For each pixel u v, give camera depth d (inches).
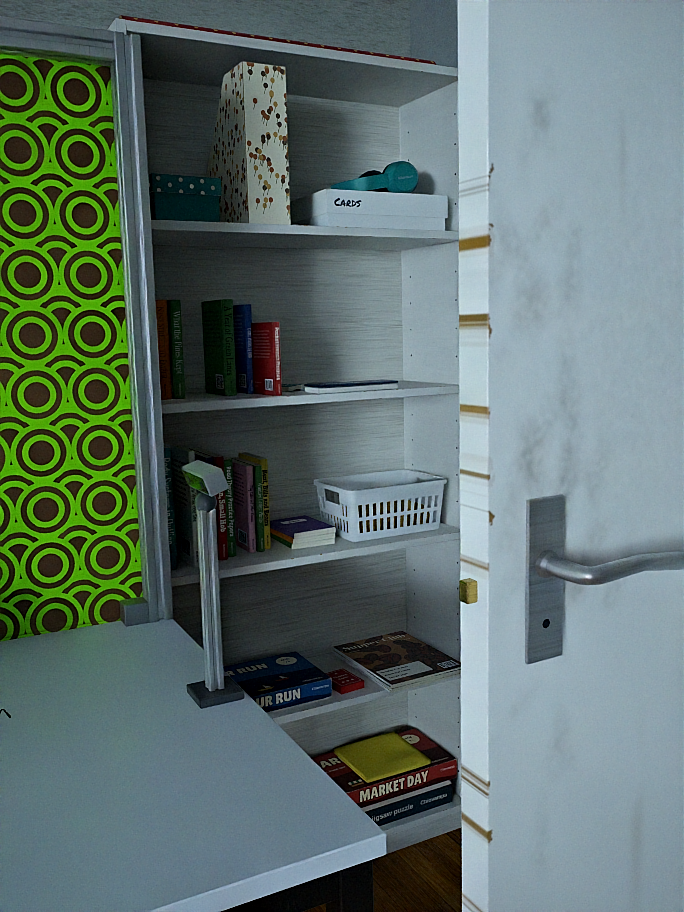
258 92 65.06
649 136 30.15
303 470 82.14
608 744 32.84
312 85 74.23
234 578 80.09
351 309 82.50
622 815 33.72
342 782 79.55
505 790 30.49
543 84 27.63
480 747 30.21
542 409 29.23
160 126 71.96
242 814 33.45
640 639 33.02
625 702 33.03
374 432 85.35
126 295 53.66
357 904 32.20
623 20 28.94
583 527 30.83
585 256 29.36
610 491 31.28
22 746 39.47
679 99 30.64
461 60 27.58
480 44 26.70
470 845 31.33
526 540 29.46
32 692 45.45
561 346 29.31
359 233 70.24
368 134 81.12
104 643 52.42
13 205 50.57
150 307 53.43
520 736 30.54
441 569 83.24
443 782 82.85
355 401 83.91
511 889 31.22
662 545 33.00
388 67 69.66
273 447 80.37
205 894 28.80
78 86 51.42
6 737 40.40
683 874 36.06
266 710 72.41
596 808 32.94
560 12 27.62
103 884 29.40
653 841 34.84
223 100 68.19
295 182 78.24
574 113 28.39
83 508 54.57
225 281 76.24
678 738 34.84
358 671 81.21
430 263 80.11
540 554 29.68
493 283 27.59
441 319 79.38
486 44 26.46
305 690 73.98
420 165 80.08
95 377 53.93
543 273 28.55
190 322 75.19
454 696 83.28
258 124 65.36
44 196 51.29
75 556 54.71
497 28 26.51
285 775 36.30
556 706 31.24
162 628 54.83
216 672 44.07
